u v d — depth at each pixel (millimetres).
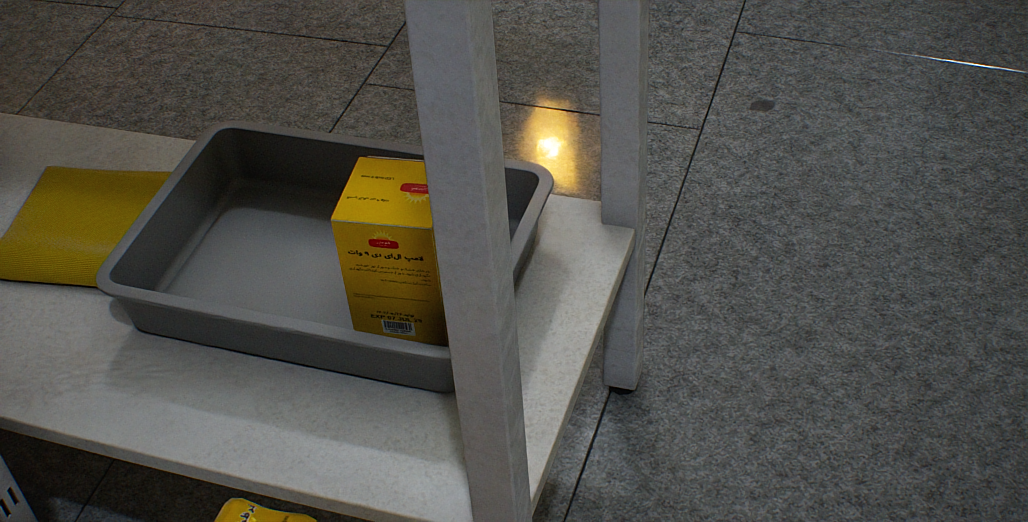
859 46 1615
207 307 937
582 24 1680
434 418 926
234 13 1752
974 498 1104
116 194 1121
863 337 1253
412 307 949
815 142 1477
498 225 663
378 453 906
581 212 1080
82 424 938
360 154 1072
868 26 1647
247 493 1155
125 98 1620
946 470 1129
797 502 1115
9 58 1711
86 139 1196
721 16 1679
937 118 1500
